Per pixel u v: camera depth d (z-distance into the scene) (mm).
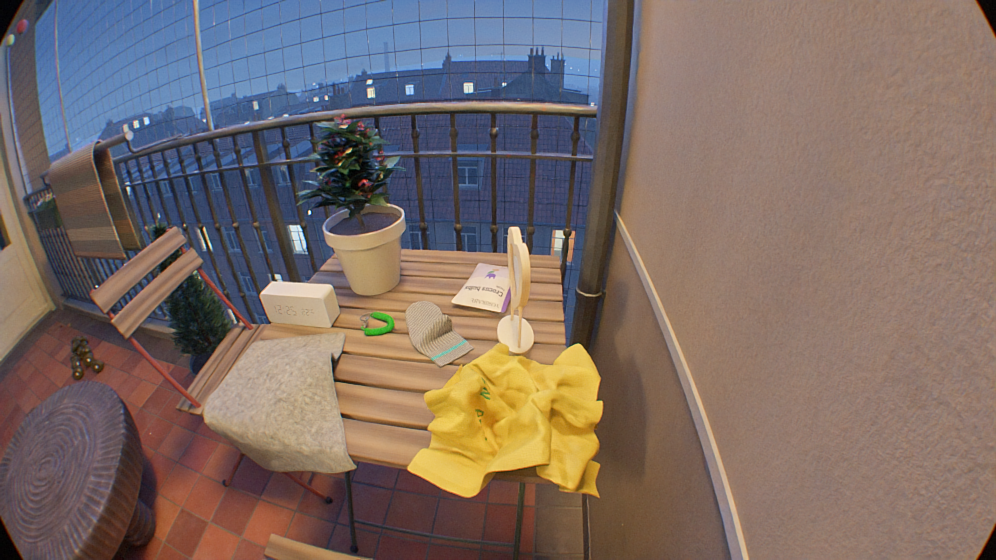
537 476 413
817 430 193
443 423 420
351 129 598
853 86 155
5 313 1123
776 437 240
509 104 886
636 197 733
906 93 109
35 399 948
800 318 232
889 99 125
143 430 1057
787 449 222
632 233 761
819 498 170
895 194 134
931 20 69
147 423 1092
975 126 64
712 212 397
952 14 51
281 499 960
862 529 120
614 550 617
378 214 777
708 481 335
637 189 726
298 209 1117
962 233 85
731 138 342
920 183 113
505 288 721
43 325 1493
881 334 146
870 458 135
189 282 1001
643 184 683
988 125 54
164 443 1036
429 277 812
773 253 274
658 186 595
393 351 600
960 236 86
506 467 359
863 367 159
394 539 900
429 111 911
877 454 130
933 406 96
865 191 161
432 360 582
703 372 398
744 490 268
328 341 609
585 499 968
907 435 110
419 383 542
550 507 1005
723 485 299
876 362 148
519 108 883
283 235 1178
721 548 272
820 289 210
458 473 398
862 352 161
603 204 838
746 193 319
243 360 553
